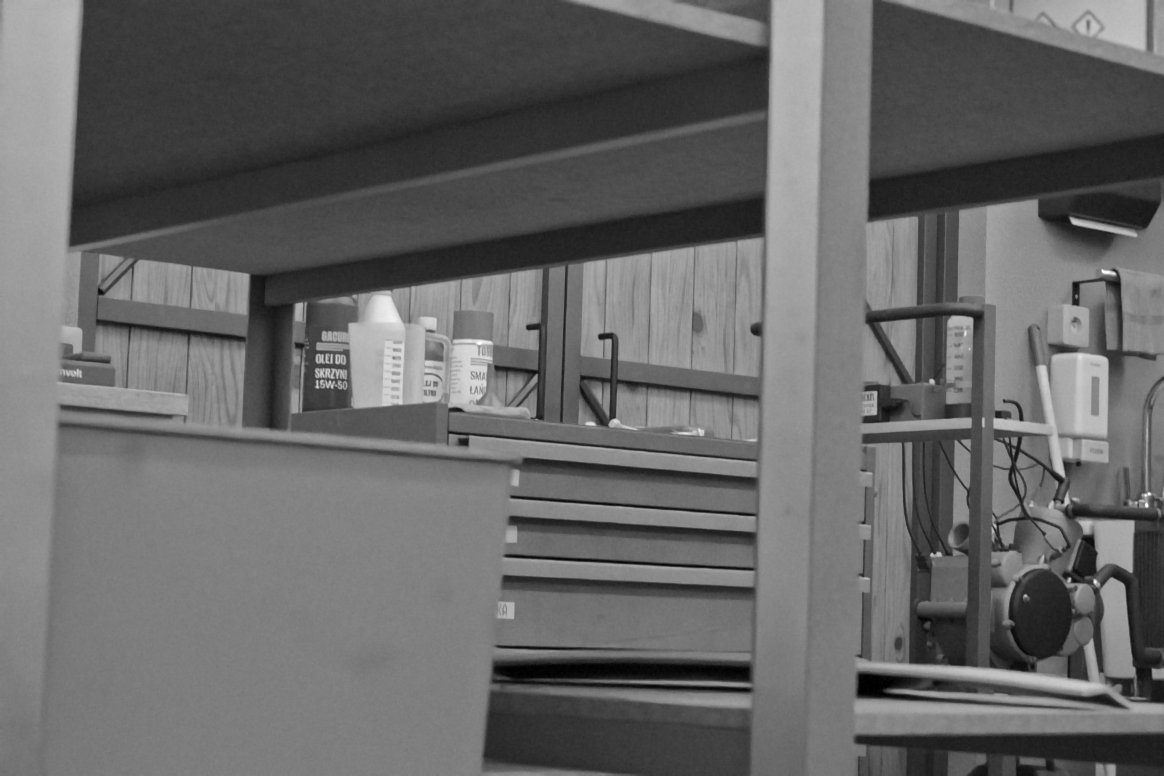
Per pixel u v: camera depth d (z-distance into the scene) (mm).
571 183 1878
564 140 1385
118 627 1063
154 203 1733
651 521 3814
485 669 1188
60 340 981
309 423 3857
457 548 1177
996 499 5464
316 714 1127
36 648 968
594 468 3786
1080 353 5542
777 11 1243
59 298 982
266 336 2453
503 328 4771
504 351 4742
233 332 4361
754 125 1638
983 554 4323
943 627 4678
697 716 1302
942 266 5518
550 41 1248
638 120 1338
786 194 1240
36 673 967
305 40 1263
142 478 1071
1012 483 4743
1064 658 5584
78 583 1051
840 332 1260
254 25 1235
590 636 3765
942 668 1511
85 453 1053
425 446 1161
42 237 978
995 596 4600
